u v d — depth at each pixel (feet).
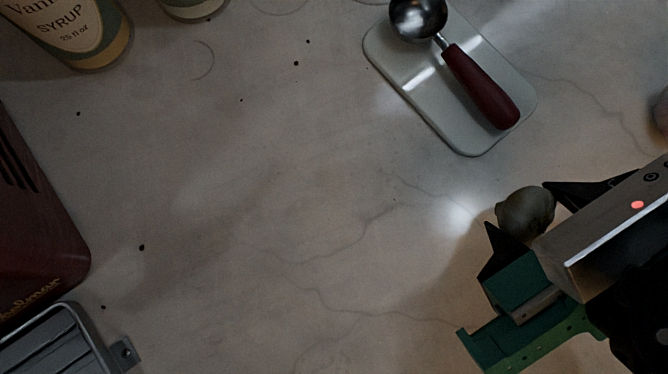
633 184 0.691
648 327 0.551
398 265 1.254
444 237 1.267
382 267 1.254
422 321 1.223
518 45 1.380
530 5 1.406
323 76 1.371
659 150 1.306
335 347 1.214
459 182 1.298
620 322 0.760
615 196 0.691
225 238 1.278
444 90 1.327
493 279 0.946
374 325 1.224
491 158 1.310
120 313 1.242
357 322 1.226
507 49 1.378
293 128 1.340
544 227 1.092
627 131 1.319
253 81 1.372
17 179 1.123
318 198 1.296
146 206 1.301
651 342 0.540
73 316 1.179
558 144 1.315
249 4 1.424
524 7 1.405
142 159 1.329
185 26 1.413
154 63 1.390
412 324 1.222
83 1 1.143
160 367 1.212
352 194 1.297
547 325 0.859
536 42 1.381
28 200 1.109
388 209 1.286
